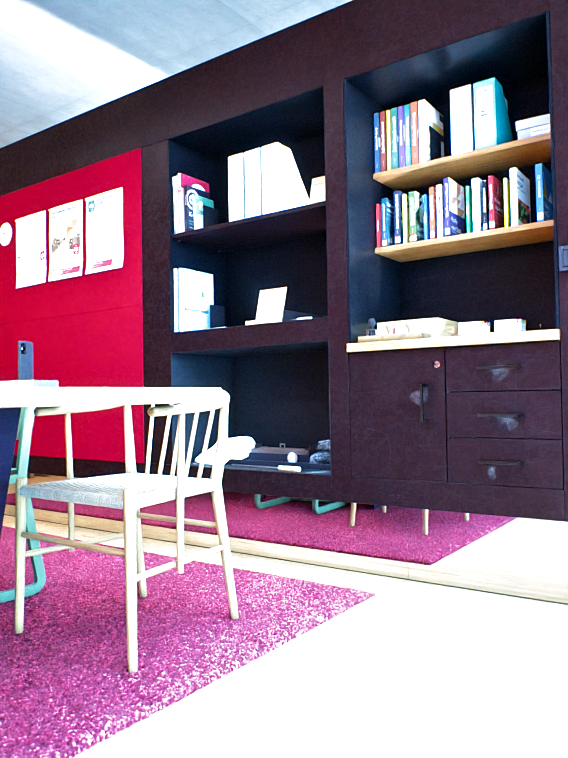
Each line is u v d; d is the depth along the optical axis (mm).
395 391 2502
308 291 3240
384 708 1513
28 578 2608
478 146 2557
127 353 3377
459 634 1973
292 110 2924
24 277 3915
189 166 3339
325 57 2697
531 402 2208
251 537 3027
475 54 2459
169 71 4520
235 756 1319
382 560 2637
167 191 3225
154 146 3283
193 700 1570
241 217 2989
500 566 2362
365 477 2580
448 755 1307
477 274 2797
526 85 2682
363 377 2583
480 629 2012
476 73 2607
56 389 1320
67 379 3665
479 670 1712
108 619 2113
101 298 3501
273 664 1777
